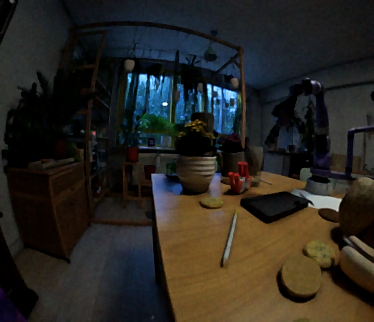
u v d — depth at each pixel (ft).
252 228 0.819
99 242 3.384
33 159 2.094
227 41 5.671
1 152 1.224
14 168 1.514
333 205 0.877
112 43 5.625
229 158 2.367
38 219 1.845
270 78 8.340
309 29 2.833
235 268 0.496
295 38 3.773
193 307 0.319
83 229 3.418
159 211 1.056
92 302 1.470
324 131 1.254
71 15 2.754
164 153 9.111
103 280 2.127
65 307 1.035
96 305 1.448
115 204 6.286
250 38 5.011
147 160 8.415
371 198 0.241
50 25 1.956
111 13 3.561
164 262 0.539
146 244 3.851
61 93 2.406
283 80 7.974
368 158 2.496
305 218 0.809
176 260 0.559
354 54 2.041
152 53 7.178
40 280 1.167
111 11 3.452
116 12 3.588
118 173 8.329
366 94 2.221
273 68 6.962
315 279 0.256
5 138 1.354
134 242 3.837
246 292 0.357
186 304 0.331
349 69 2.816
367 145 2.552
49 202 1.969
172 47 6.644
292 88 1.113
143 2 3.381
